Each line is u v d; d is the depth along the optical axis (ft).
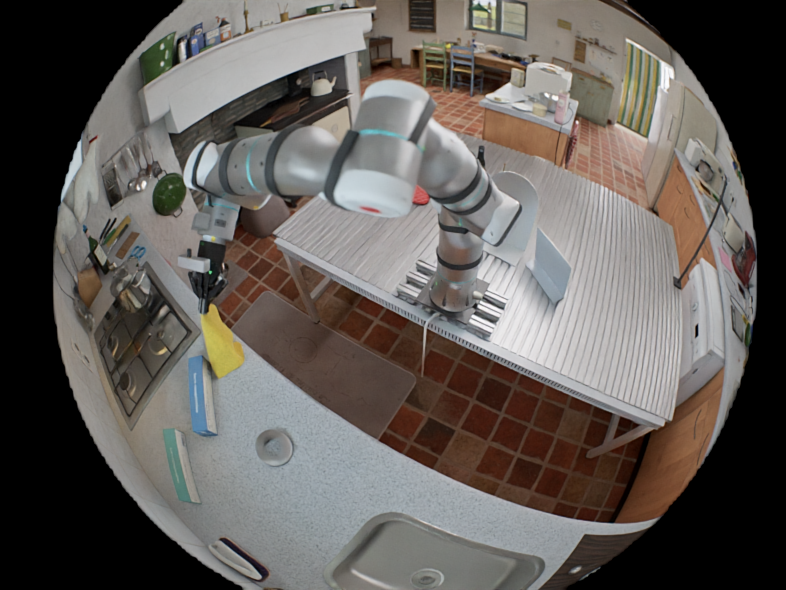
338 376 5.402
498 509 1.654
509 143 6.603
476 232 2.382
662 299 3.402
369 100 1.221
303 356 5.651
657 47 7.174
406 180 1.238
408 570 1.632
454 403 5.074
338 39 6.192
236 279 6.893
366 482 1.846
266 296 6.545
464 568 1.610
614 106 13.021
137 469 1.377
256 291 6.659
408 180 1.246
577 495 3.651
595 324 3.222
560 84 5.891
